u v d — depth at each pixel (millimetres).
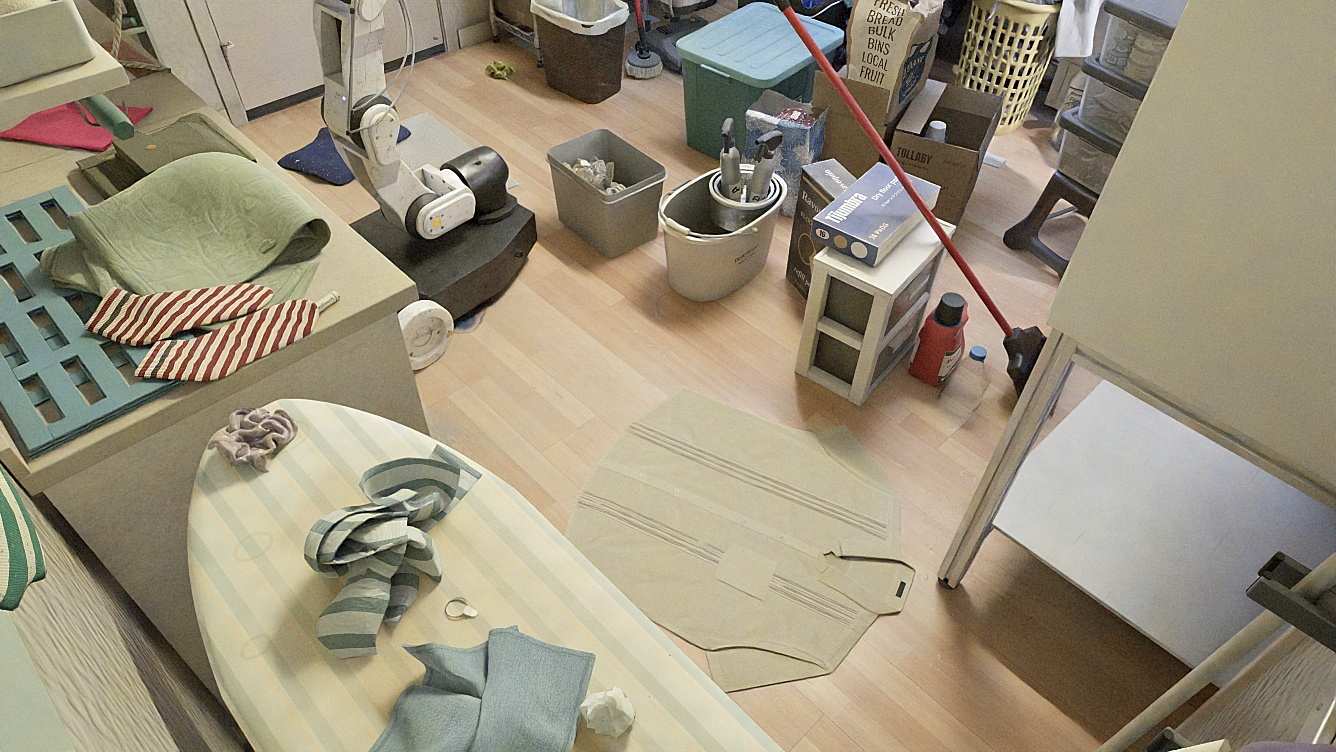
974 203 3101
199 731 1139
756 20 3194
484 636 921
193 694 1358
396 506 1012
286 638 914
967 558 1888
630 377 2449
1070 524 1849
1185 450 2003
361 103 2128
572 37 3339
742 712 881
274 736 845
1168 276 1232
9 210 1366
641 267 2796
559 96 3564
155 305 1182
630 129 3396
